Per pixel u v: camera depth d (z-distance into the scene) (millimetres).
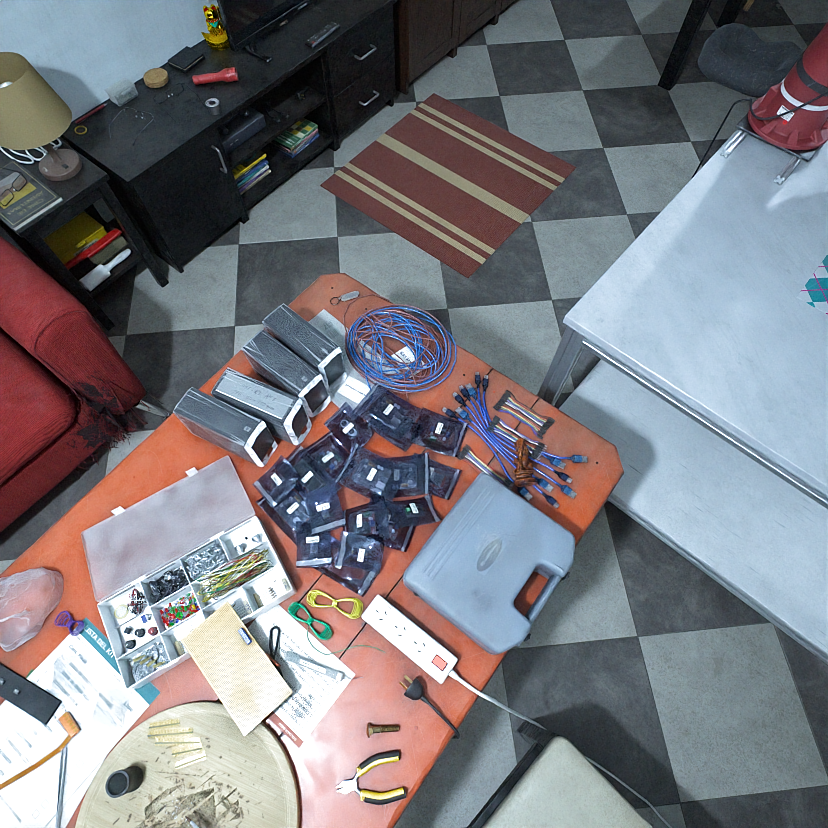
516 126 2714
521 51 2972
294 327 1181
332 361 1181
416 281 2305
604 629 1715
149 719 947
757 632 1709
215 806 893
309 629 1026
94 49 1932
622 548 1823
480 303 2255
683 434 1741
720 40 2821
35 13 1742
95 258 2123
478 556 998
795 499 1648
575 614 1735
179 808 892
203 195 2161
